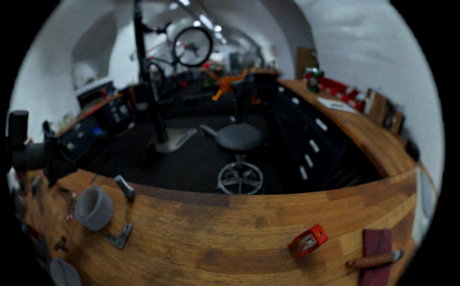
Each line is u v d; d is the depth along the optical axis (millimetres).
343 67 945
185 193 277
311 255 144
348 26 508
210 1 2173
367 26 292
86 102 1965
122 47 2334
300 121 1111
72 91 1459
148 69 1313
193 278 136
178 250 175
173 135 2060
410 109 231
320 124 721
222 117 2674
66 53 768
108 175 1461
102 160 1761
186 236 198
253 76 2830
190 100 3571
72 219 170
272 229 199
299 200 238
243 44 8493
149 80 1383
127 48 2543
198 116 2820
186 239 193
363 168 461
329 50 1047
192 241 191
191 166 1565
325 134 715
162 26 2952
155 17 2245
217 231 206
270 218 217
